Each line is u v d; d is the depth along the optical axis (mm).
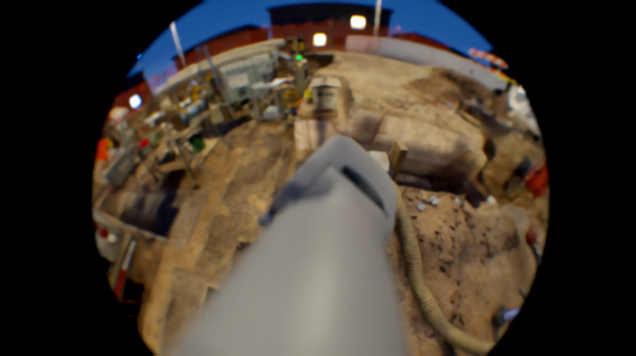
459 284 328
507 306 220
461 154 1027
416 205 513
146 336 554
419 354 212
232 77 2420
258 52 3249
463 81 1837
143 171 2296
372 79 1681
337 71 2220
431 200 505
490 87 1969
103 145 1702
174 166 2246
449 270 312
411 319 280
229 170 2048
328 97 999
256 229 1482
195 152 1854
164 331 682
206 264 1219
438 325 226
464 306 284
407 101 1229
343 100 1391
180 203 1681
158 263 1133
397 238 431
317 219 50
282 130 2678
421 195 546
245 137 2594
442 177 1234
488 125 1460
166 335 663
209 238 1395
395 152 293
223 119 3130
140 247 1205
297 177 87
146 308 762
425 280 320
